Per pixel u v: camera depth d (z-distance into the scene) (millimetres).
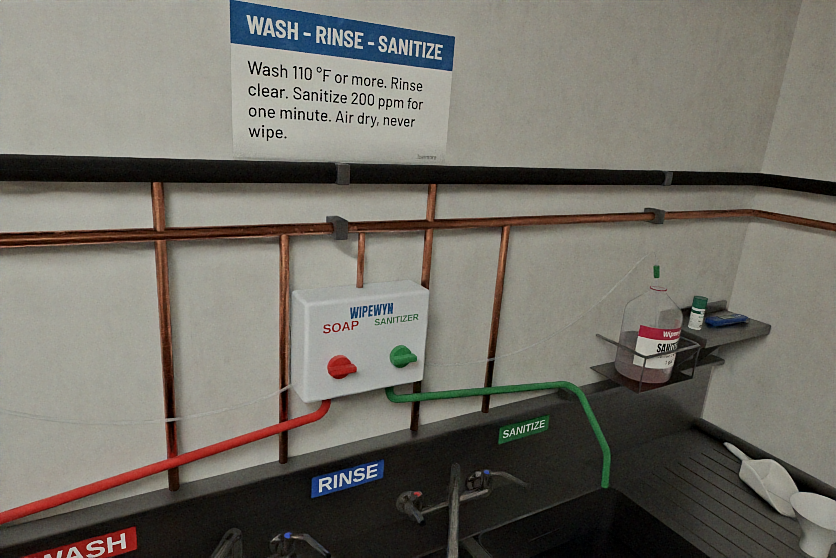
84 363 928
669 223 1602
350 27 992
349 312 1054
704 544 1398
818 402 1676
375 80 1042
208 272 988
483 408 1386
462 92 1146
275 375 1108
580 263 1462
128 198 893
